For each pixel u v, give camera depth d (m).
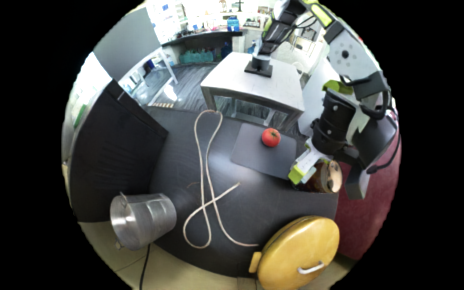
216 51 1.963
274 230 0.216
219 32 1.121
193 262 0.181
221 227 0.224
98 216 0.068
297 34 1.659
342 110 0.069
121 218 0.126
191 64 1.996
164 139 0.306
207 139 0.318
